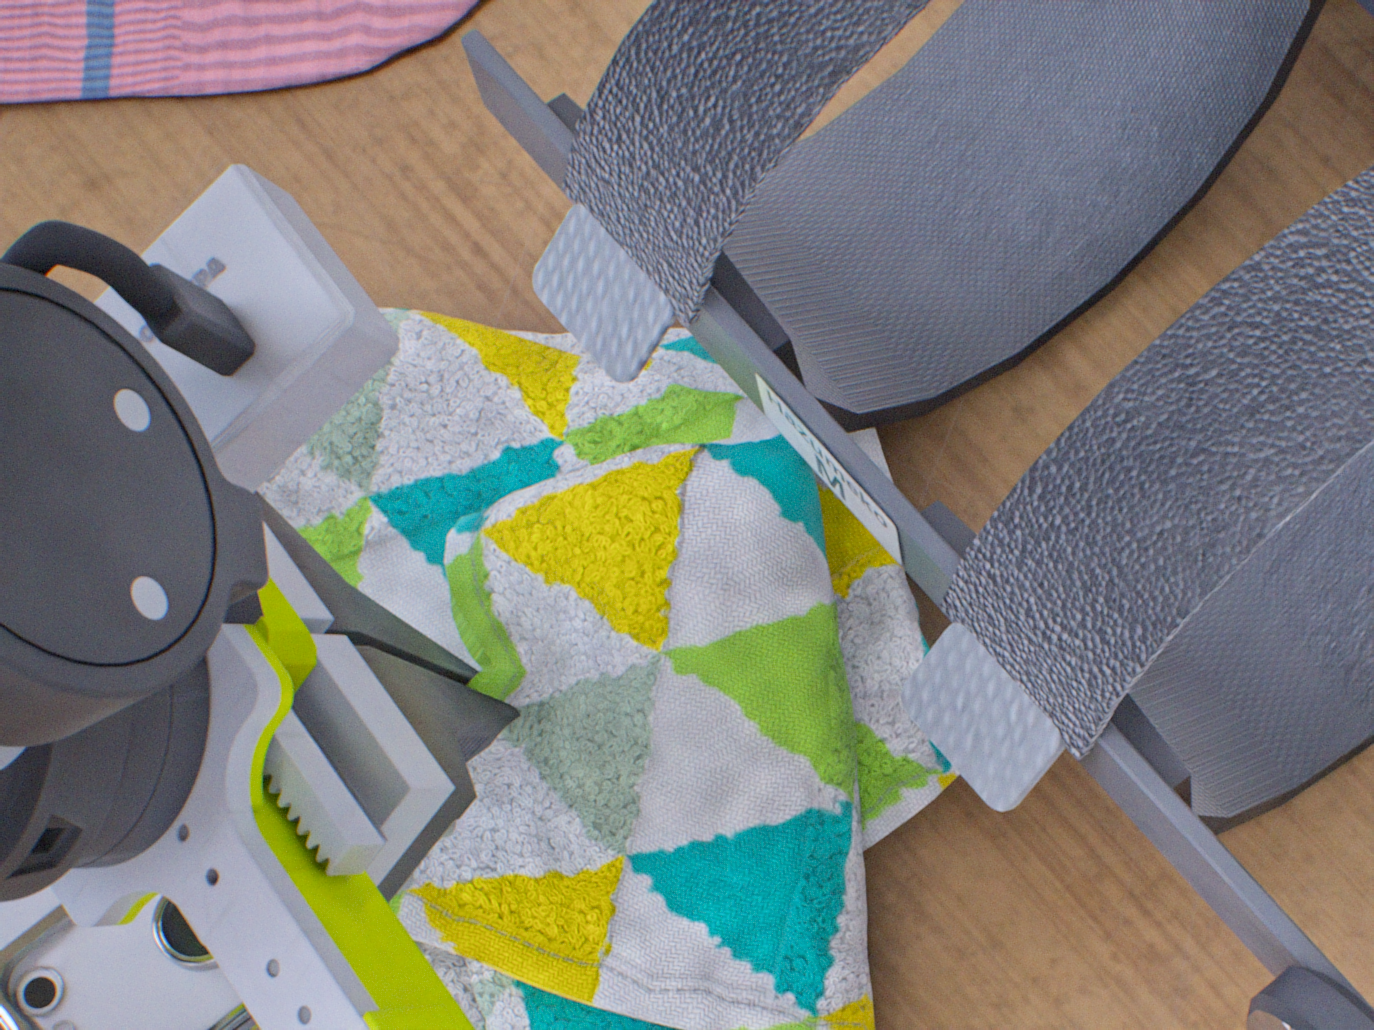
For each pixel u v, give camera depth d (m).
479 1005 0.584
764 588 0.577
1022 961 0.597
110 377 0.417
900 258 0.634
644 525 0.577
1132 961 0.596
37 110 0.670
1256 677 0.599
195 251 0.458
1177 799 0.519
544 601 0.589
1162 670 0.589
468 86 0.665
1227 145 0.623
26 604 0.392
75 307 0.416
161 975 0.593
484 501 0.612
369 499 0.615
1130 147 0.633
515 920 0.581
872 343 0.619
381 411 0.615
